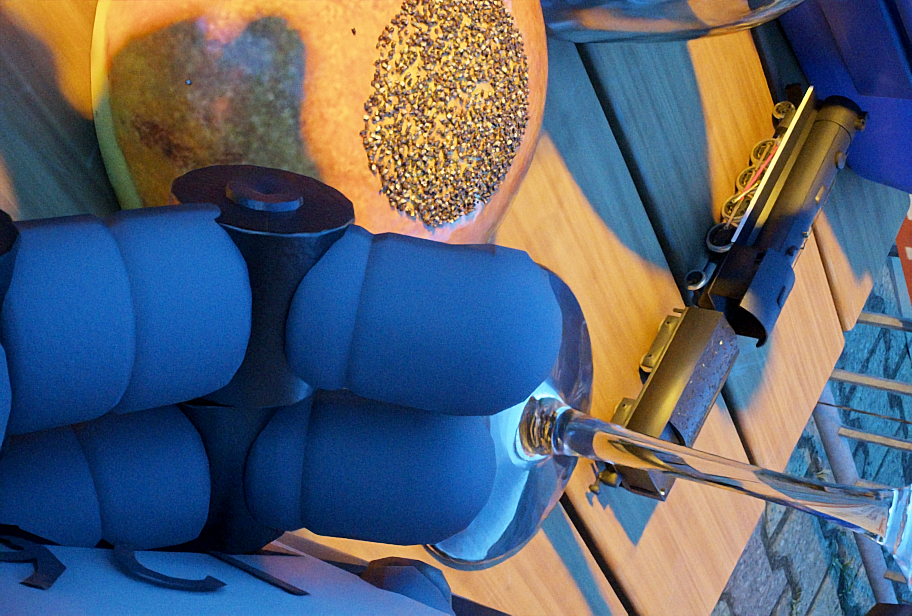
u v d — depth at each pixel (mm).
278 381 80
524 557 314
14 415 68
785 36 378
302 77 186
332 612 81
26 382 67
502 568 307
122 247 71
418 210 204
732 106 359
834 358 444
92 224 71
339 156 192
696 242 354
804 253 411
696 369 327
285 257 76
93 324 68
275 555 94
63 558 76
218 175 82
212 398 79
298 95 186
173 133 188
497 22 207
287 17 184
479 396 79
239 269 75
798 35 369
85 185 201
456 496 88
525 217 292
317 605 82
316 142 190
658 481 322
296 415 88
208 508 87
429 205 204
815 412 1507
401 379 79
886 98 371
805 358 424
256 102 185
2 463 77
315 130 189
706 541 389
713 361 331
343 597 86
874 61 349
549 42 289
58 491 79
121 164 196
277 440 87
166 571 80
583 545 334
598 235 316
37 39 190
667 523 368
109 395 71
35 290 66
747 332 347
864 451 2051
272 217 77
